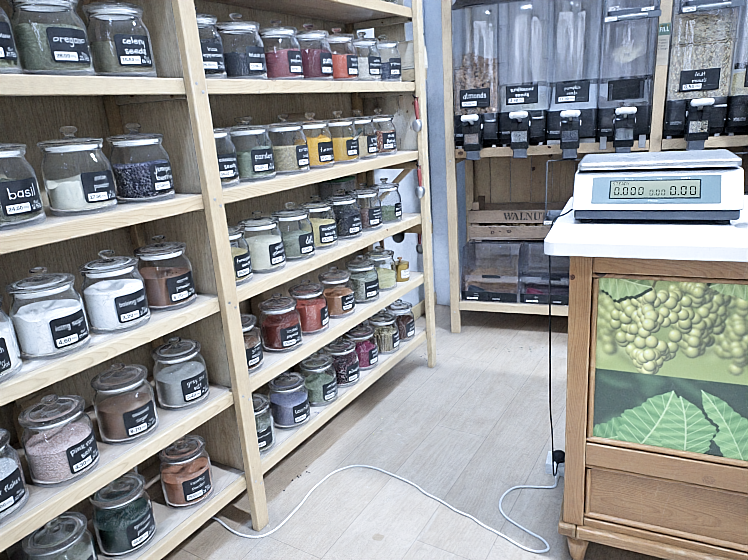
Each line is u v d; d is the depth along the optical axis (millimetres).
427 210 2331
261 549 1534
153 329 1260
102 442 1297
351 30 2268
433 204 3161
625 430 1279
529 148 2509
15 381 1024
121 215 1169
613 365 1247
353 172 1884
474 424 2054
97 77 1102
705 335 1156
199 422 1400
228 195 1415
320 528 1594
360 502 1688
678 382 1203
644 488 1299
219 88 1361
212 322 1481
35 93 1008
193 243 1434
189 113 1290
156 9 1279
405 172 2348
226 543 1565
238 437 1558
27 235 1016
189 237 1435
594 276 1201
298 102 2072
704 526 1269
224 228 1381
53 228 1054
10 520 1061
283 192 2044
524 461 1826
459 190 3240
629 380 1243
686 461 1232
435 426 2059
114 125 1433
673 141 2312
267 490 1772
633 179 1267
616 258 1169
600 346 1247
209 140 1318
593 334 1236
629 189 1262
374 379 2127
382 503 1677
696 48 2178
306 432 1786
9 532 1039
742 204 1171
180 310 1346
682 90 2224
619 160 1310
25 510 1085
